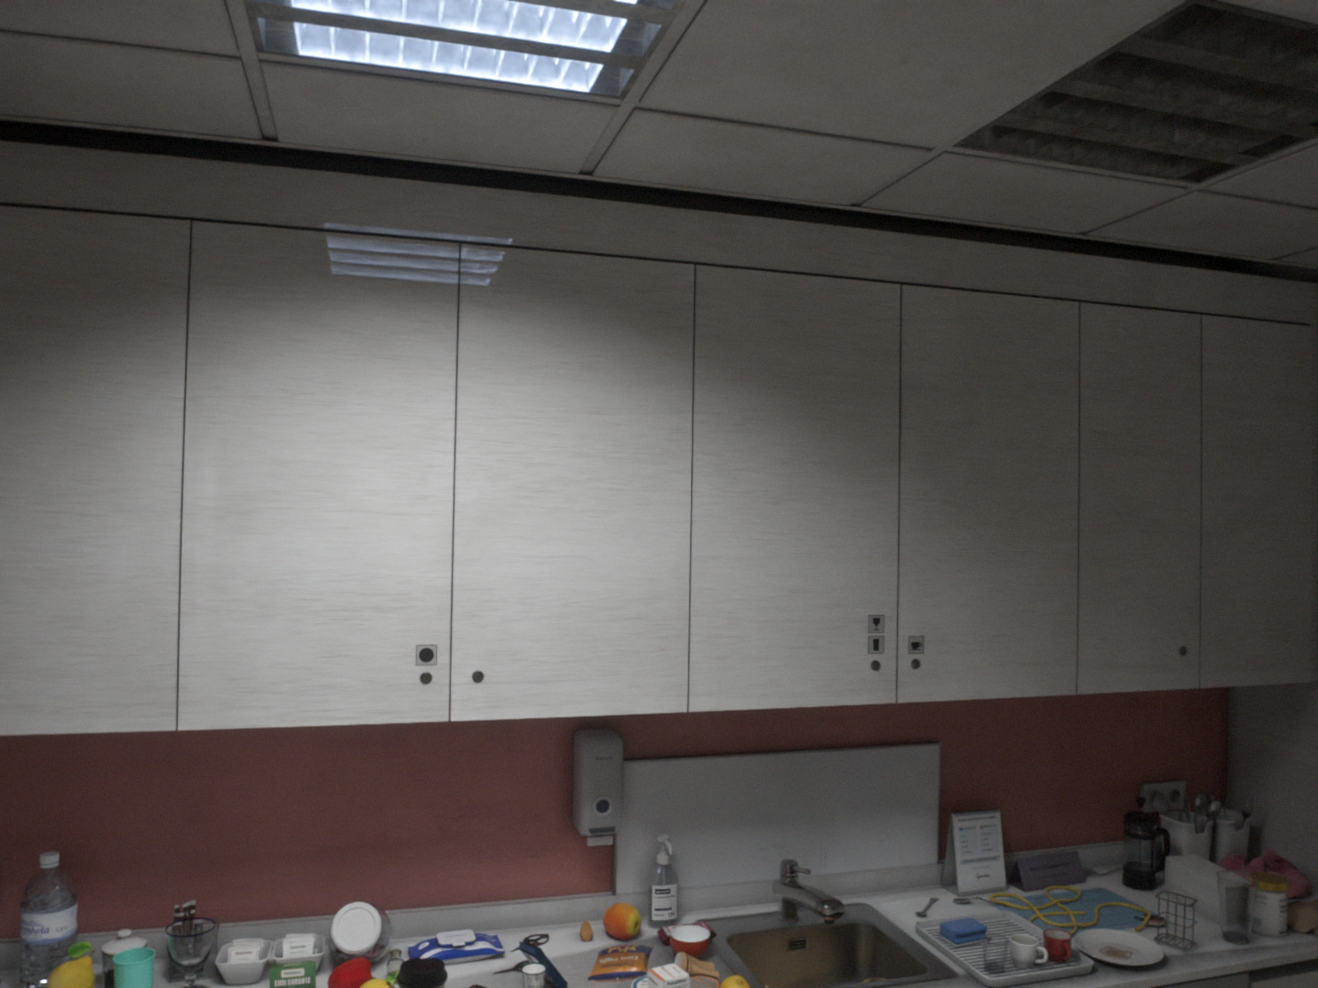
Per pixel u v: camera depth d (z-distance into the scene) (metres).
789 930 2.350
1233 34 1.402
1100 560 2.426
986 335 2.344
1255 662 2.562
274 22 1.471
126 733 2.104
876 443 2.257
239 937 2.143
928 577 2.289
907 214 2.211
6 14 1.352
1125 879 2.637
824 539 2.216
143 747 2.113
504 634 2.012
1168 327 2.498
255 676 1.877
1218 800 2.928
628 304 2.097
